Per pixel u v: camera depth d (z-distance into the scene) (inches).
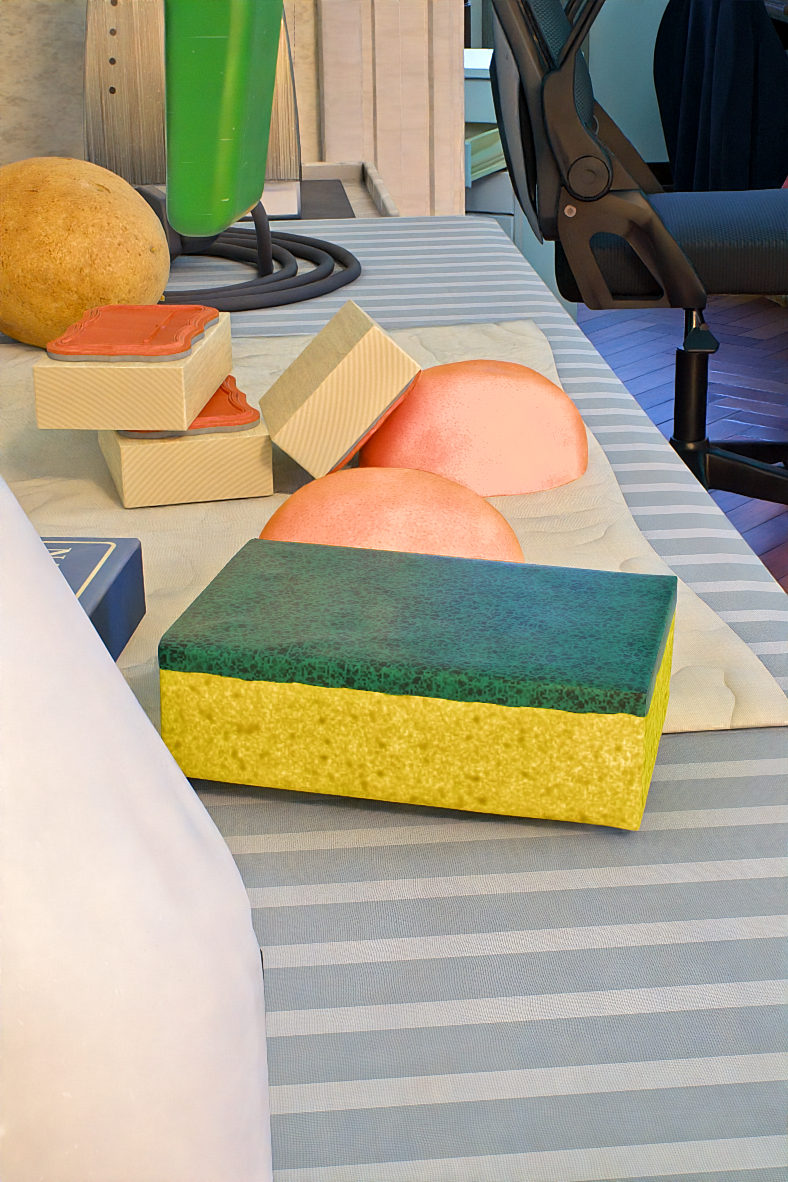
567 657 15.93
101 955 7.49
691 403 122.58
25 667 7.46
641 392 162.75
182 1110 7.74
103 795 7.60
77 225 29.68
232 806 16.52
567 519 23.01
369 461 24.50
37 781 7.44
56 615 7.72
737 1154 12.06
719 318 186.99
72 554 19.56
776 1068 12.89
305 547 18.31
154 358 23.36
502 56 108.53
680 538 22.59
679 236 112.98
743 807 16.34
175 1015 7.65
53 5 49.52
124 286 29.89
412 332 31.84
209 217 6.81
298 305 34.23
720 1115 12.43
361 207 45.99
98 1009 7.47
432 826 16.12
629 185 109.76
